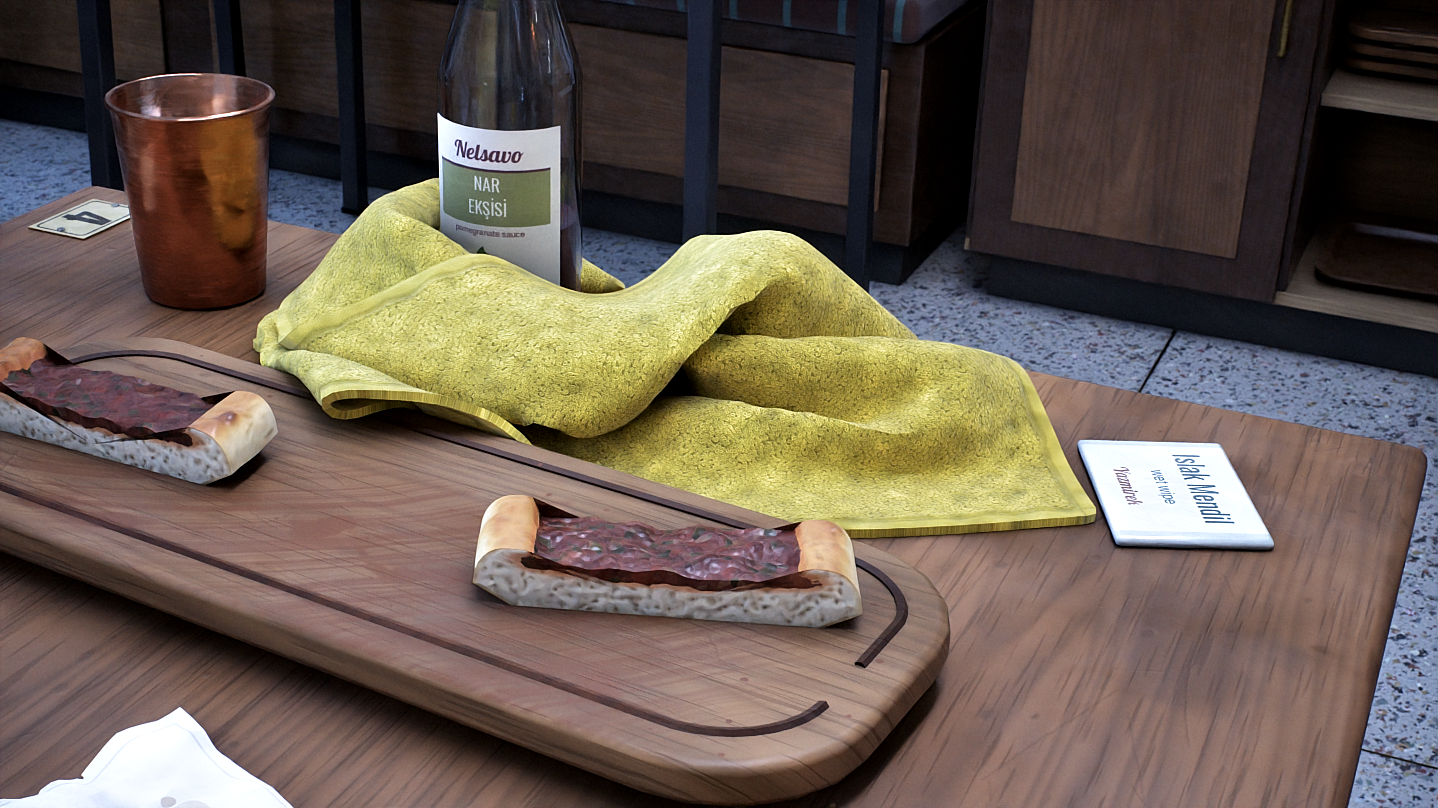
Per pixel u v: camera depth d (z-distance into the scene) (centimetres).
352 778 59.1
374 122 325.6
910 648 62.1
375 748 60.5
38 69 351.2
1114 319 294.6
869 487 76.6
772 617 63.0
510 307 78.5
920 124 289.1
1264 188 271.4
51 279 94.1
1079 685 65.1
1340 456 81.5
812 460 76.7
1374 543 74.8
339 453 73.0
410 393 73.6
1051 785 60.0
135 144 87.5
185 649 65.2
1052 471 78.2
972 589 70.6
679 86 300.6
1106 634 68.1
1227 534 74.1
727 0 289.6
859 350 77.7
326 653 61.8
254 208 90.4
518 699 58.8
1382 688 205.0
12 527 67.6
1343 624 69.3
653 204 315.8
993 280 300.4
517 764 60.0
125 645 65.2
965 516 74.7
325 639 61.7
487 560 63.0
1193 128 271.8
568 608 63.5
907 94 287.1
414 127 322.8
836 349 77.6
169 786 57.3
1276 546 74.3
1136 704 64.2
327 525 68.0
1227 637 68.2
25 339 75.8
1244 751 62.0
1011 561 72.5
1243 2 262.7
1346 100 267.5
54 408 72.1
